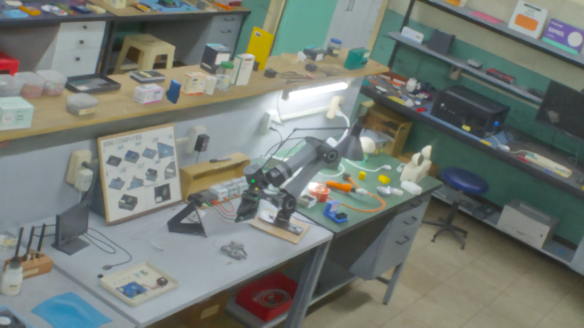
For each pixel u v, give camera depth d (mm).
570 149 6400
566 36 6154
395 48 6935
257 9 7571
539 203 6576
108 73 7425
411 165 4818
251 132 4344
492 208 6602
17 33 6081
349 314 5023
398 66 6985
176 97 3483
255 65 4203
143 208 3569
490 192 6758
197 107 3861
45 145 3170
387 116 6808
